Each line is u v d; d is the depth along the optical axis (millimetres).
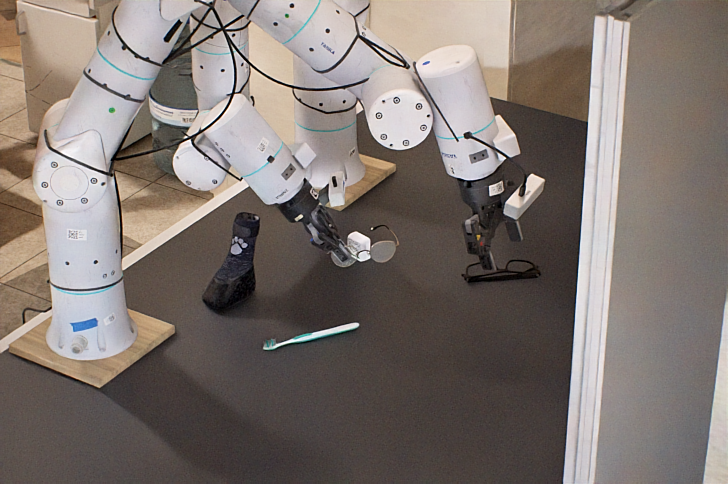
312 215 3200
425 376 2963
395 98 2683
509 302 3168
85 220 2875
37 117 5295
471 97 2693
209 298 3144
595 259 1728
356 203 3498
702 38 1761
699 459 2163
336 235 3253
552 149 3701
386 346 3045
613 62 1613
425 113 2700
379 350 3034
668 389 1976
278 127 4653
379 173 3575
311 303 3170
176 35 2688
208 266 3287
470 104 2696
